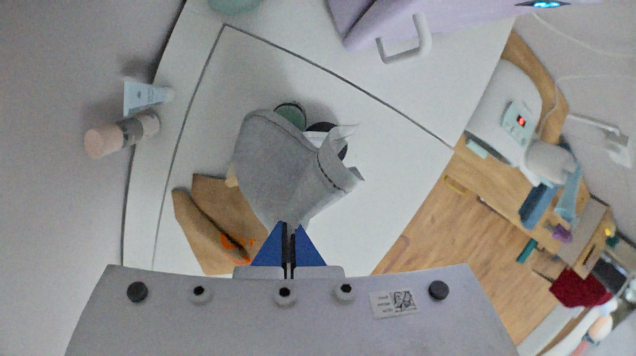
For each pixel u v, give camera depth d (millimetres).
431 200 1271
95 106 218
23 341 111
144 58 274
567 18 239
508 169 521
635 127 248
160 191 364
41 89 122
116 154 311
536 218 768
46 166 163
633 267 547
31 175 141
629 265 585
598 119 390
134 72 268
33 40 87
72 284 252
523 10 132
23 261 136
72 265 249
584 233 807
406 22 155
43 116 137
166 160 346
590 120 422
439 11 129
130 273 53
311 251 94
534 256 1573
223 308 50
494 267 1541
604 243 791
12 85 84
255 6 263
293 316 51
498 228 1396
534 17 318
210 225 359
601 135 426
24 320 124
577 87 383
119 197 366
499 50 306
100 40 173
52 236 194
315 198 101
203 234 352
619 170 437
